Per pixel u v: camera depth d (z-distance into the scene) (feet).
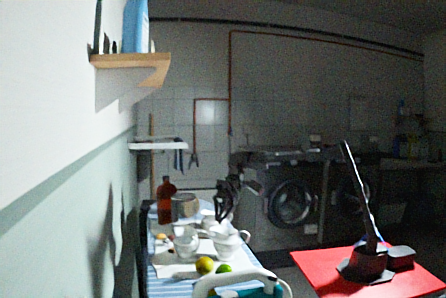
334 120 11.190
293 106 10.830
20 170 1.016
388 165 9.811
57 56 1.432
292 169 8.828
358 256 2.998
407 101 11.784
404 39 11.405
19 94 0.990
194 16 9.844
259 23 10.073
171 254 3.620
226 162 10.671
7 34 0.826
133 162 8.124
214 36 10.056
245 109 10.544
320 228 9.430
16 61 0.933
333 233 9.383
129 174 6.627
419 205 10.652
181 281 2.992
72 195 1.801
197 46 10.008
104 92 2.610
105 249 2.917
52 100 1.406
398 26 11.130
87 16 2.041
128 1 2.448
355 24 10.891
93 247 2.335
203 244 3.936
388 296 2.525
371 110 11.445
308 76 10.814
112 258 3.341
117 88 2.626
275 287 2.365
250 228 9.286
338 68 10.986
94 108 2.585
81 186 2.063
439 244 9.699
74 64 1.806
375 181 9.442
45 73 1.271
